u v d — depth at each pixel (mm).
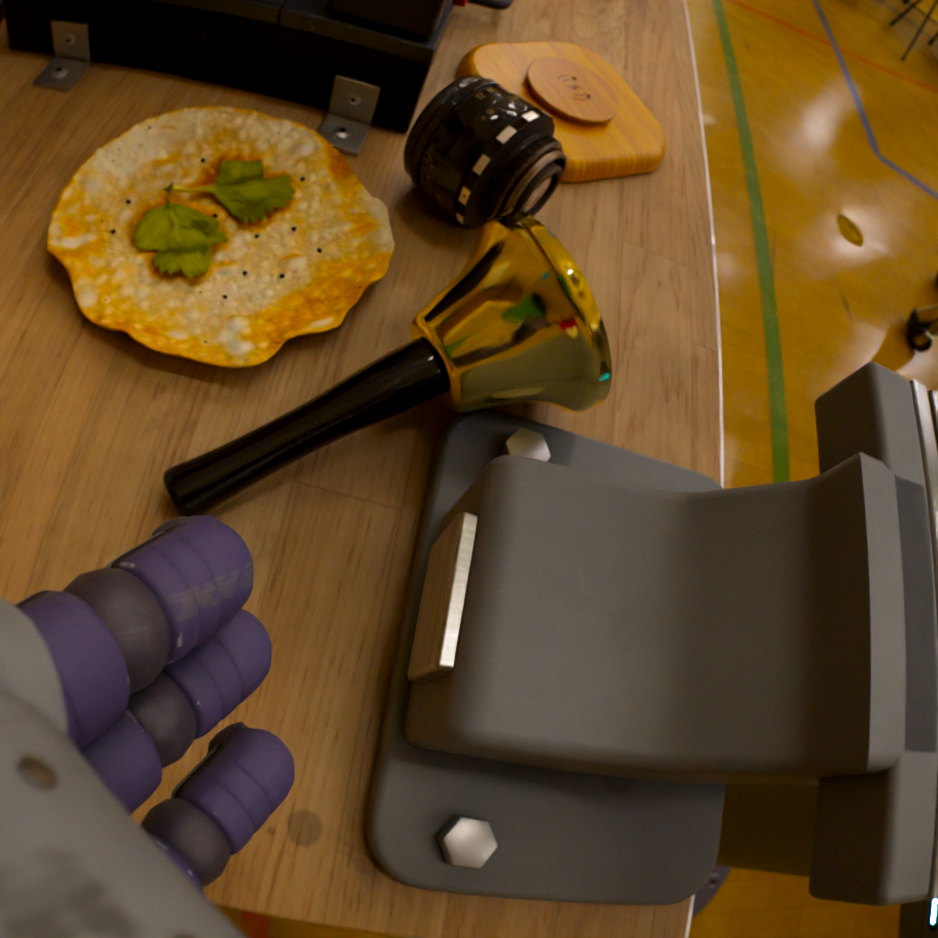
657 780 218
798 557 172
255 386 255
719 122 1936
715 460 306
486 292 229
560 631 177
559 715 169
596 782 224
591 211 342
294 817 205
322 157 294
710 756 162
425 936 201
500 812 211
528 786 217
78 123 274
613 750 168
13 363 228
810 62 2412
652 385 310
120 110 283
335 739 218
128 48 283
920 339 1781
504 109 262
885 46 2935
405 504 256
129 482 228
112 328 233
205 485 216
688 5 2248
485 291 229
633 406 303
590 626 179
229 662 100
